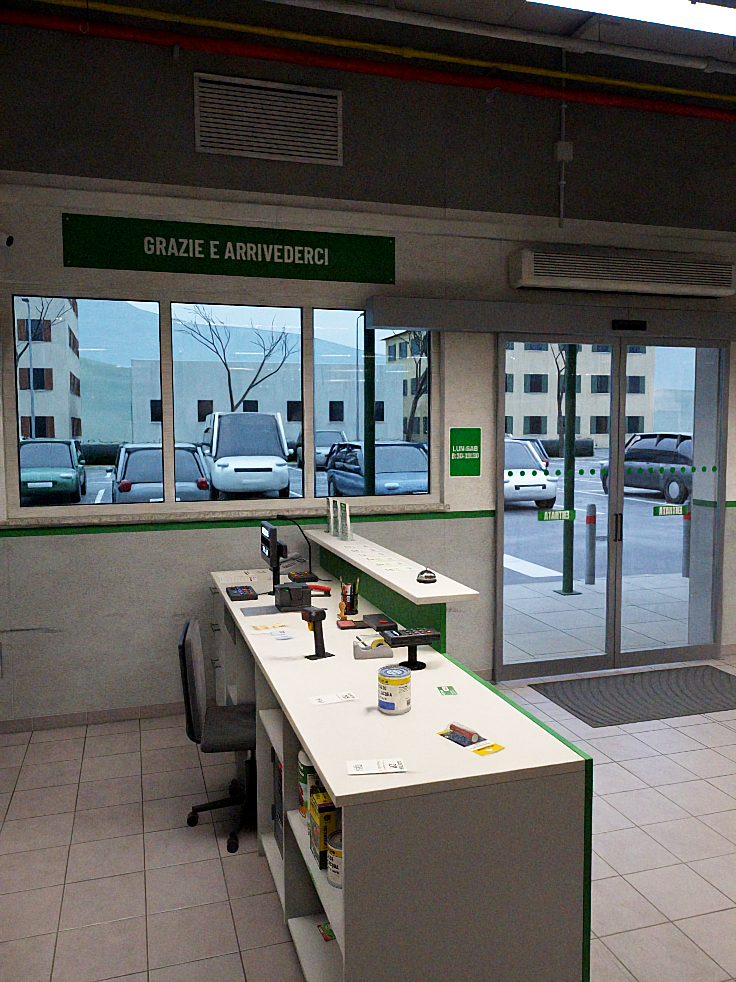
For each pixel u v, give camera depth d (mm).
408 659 2832
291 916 2666
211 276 4690
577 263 5136
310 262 4853
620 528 5542
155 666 4753
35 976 2537
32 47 4323
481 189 5161
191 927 2776
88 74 4415
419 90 4989
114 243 4511
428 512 5211
